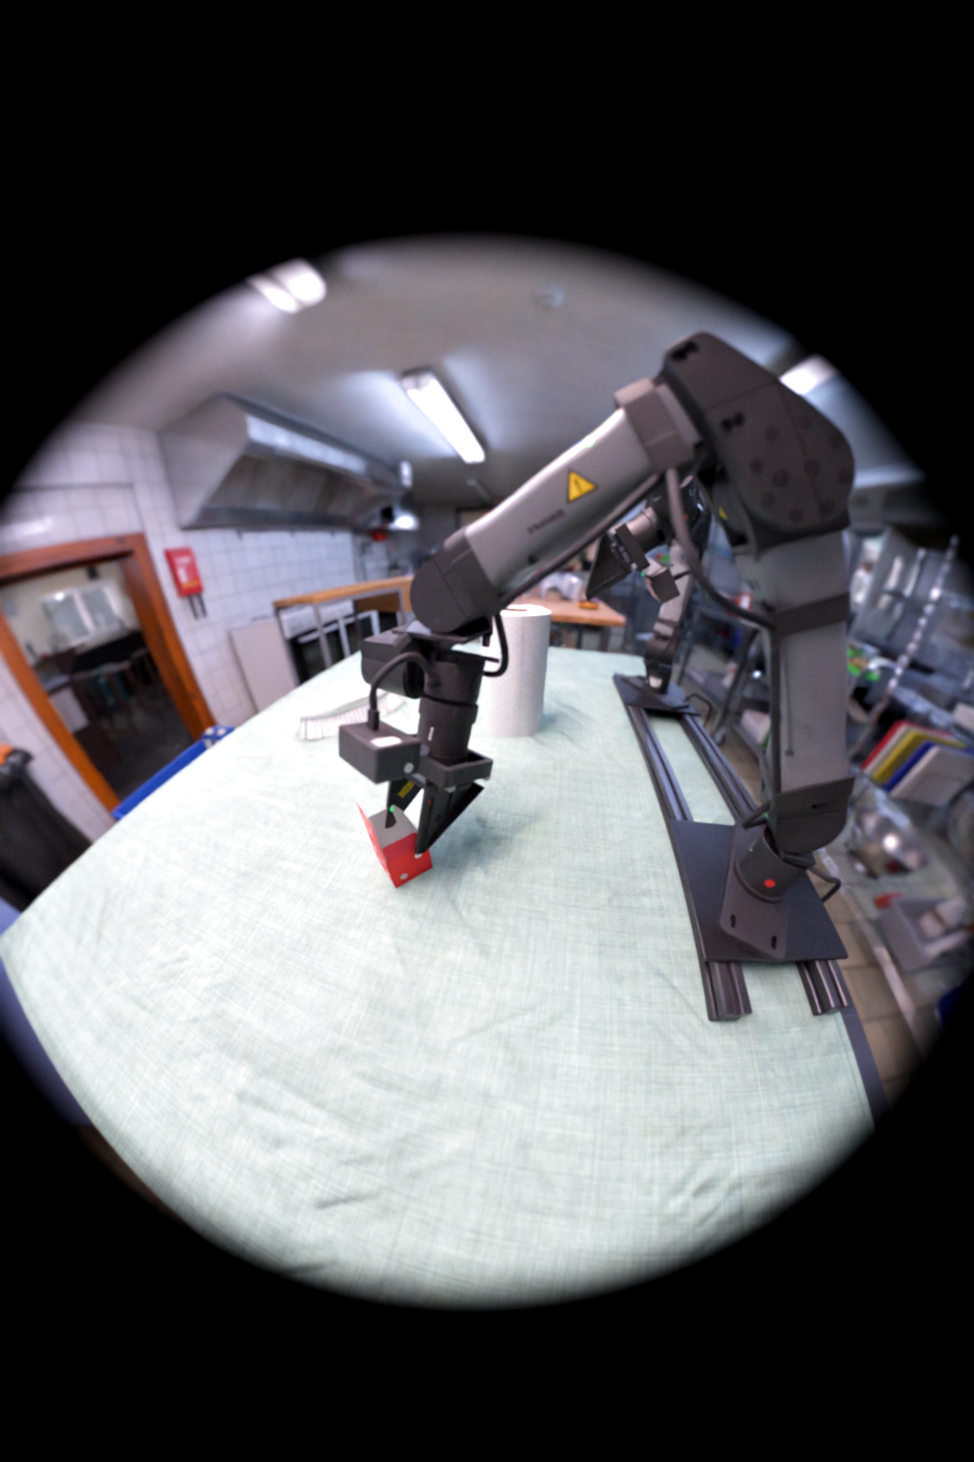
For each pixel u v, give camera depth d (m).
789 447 0.077
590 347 0.764
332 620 2.211
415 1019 0.226
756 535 0.117
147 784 0.890
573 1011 0.226
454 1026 0.222
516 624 0.463
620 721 0.643
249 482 1.417
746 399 0.073
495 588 0.210
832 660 0.129
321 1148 0.137
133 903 0.288
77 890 0.286
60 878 0.296
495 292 0.507
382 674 0.241
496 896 0.328
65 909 0.258
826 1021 0.165
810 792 0.170
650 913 0.296
